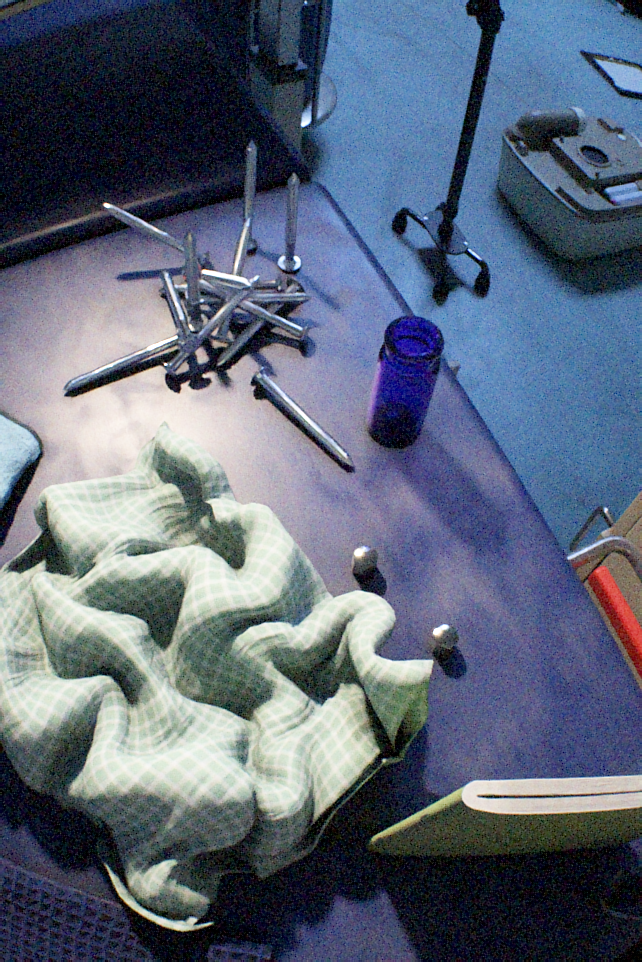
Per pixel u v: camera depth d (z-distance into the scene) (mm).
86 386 509
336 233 591
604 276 1714
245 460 487
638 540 617
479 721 413
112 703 365
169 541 431
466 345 1578
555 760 402
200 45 740
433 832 254
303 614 415
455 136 1949
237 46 1477
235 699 397
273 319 524
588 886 363
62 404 501
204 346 529
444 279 1599
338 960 343
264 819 339
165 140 645
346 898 362
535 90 2131
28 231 582
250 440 494
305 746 364
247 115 668
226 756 344
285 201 607
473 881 367
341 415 507
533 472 1436
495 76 2151
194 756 328
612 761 402
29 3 500
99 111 669
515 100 2082
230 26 1430
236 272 516
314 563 455
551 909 357
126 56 727
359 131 1930
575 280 1698
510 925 353
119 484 440
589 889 362
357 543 463
